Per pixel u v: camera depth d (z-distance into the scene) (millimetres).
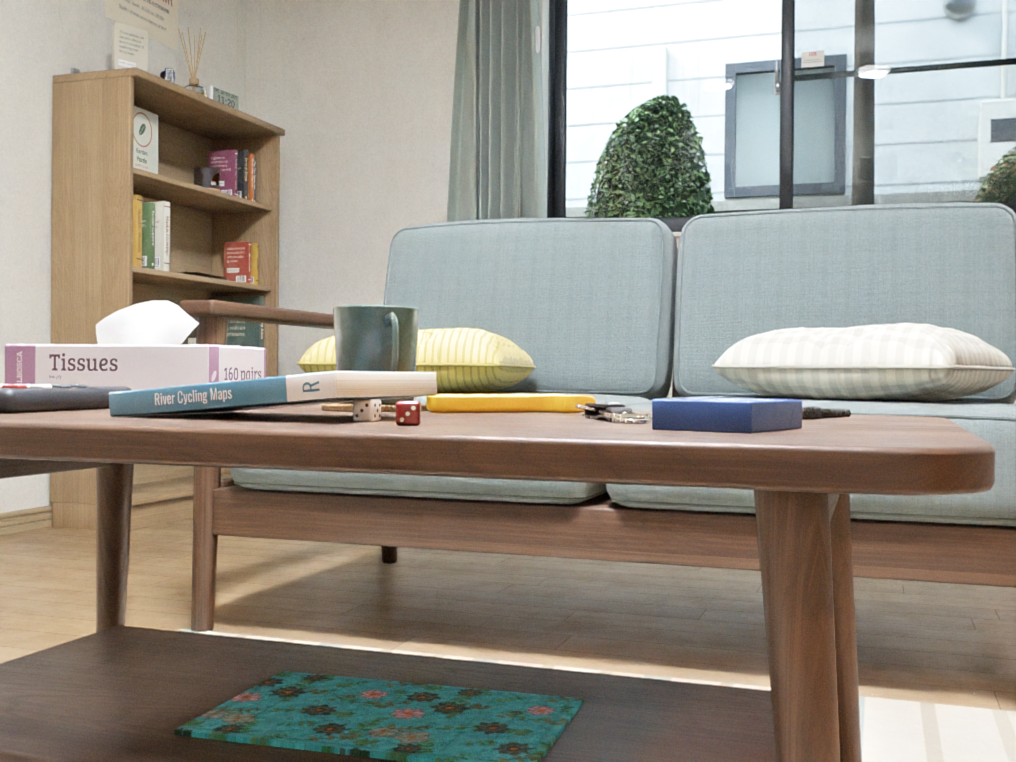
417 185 3852
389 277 2404
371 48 3909
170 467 3641
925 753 1283
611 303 2210
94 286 3065
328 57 3965
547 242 2283
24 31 3024
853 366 1605
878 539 1506
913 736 1344
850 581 945
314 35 3984
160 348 1042
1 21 2945
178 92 3203
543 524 1664
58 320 3106
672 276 2230
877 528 1506
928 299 2017
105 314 3053
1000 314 1978
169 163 3618
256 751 797
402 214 3871
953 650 1793
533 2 3580
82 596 2160
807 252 2104
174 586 2269
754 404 649
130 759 778
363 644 1797
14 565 2497
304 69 3997
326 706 891
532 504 1673
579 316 2226
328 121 3966
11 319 2991
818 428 722
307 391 726
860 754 955
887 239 2062
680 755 797
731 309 2129
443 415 891
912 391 1589
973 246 2013
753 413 648
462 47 3700
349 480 1743
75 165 3085
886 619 2020
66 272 3096
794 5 3510
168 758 781
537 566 2547
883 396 1627
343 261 3948
